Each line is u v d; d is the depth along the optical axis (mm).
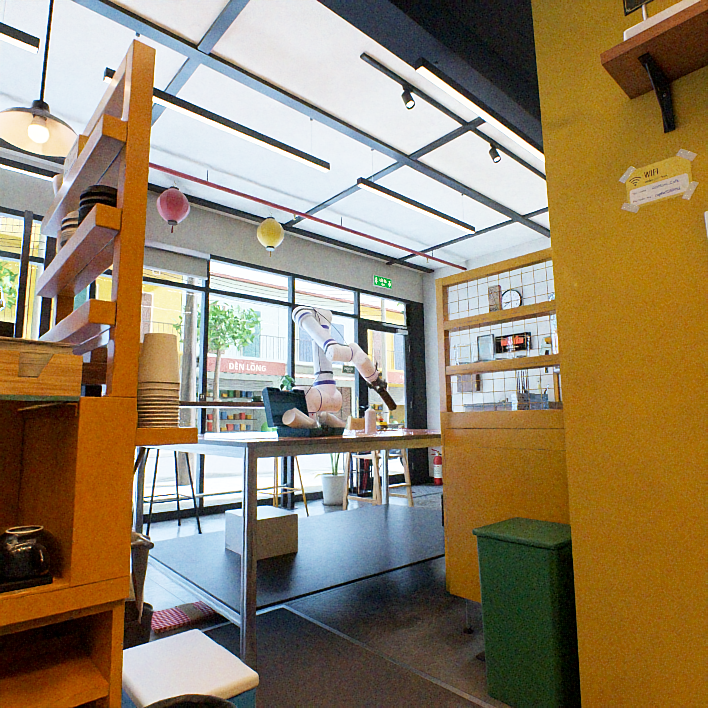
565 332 1362
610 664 1201
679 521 1118
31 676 752
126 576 746
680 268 1159
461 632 1958
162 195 4117
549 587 1373
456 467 2018
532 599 1408
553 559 1375
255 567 1625
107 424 751
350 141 3700
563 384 1354
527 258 1851
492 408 5505
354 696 1508
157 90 2642
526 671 1407
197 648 1290
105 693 729
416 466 6537
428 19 2361
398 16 2255
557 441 1705
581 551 1279
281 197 4618
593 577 1251
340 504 4956
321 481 5086
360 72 2958
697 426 1108
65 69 2881
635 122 1263
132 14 2483
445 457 2064
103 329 804
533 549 1415
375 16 2254
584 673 1245
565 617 1385
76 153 978
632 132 1267
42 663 794
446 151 3852
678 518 1120
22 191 3809
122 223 801
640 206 1238
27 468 1049
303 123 3466
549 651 1360
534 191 4547
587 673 1240
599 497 1257
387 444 2093
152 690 1084
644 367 1202
